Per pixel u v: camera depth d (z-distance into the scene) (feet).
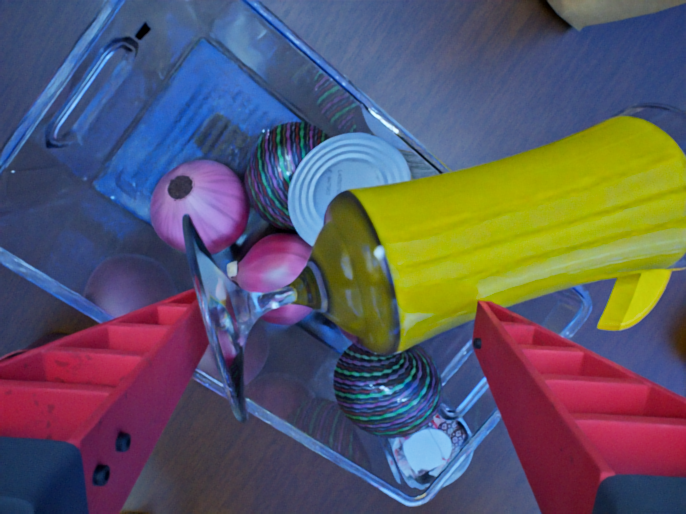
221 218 1.137
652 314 1.669
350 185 0.982
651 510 0.233
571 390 0.354
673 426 0.303
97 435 0.279
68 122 1.237
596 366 0.390
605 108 1.466
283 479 1.582
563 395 0.355
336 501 1.635
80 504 0.264
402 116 1.372
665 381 1.746
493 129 1.424
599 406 0.357
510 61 1.386
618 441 0.307
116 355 0.358
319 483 1.608
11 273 1.299
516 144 1.446
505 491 1.743
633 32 1.425
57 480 0.242
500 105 1.411
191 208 1.116
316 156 1.026
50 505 0.236
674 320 1.690
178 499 1.536
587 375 0.398
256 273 1.193
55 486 0.240
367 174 0.976
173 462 1.504
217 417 1.493
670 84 1.482
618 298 0.649
